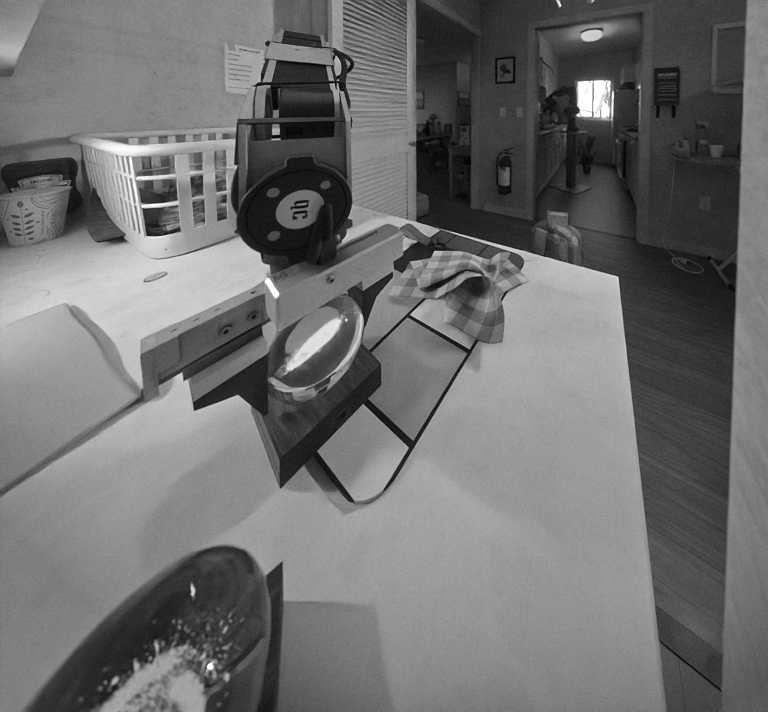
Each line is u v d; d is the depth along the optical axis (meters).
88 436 0.207
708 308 1.425
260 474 0.186
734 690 0.097
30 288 0.377
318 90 0.231
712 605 0.566
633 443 0.205
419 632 0.130
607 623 0.132
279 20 1.014
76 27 0.622
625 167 3.504
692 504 0.711
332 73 0.295
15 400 0.222
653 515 0.691
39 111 0.583
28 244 0.494
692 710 0.466
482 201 2.834
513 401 0.234
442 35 4.255
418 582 0.144
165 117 0.752
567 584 0.143
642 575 0.146
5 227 0.482
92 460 0.193
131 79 0.697
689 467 0.785
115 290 0.374
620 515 0.168
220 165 0.831
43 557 0.151
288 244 0.157
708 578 0.598
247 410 0.225
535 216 2.666
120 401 0.227
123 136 0.660
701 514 0.694
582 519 0.166
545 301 0.357
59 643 0.127
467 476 0.186
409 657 0.124
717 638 0.530
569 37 4.325
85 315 0.328
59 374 0.239
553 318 0.328
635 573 0.147
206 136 0.805
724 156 1.731
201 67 0.818
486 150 2.795
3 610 0.135
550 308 0.345
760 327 0.086
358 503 0.172
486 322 0.315
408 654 0.125
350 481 0.181
